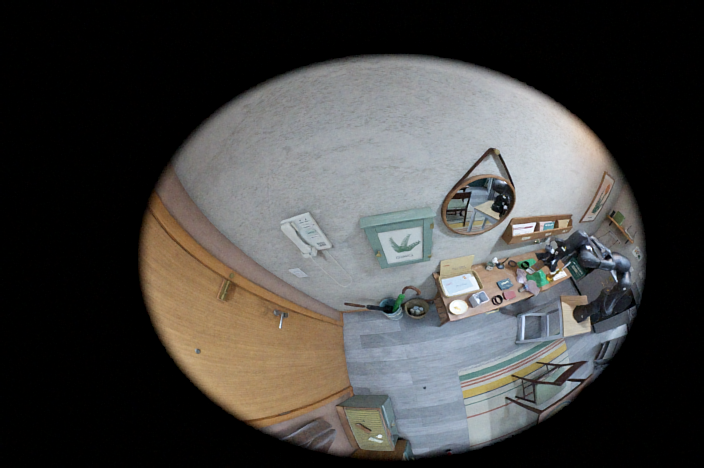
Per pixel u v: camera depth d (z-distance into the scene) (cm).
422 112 23.8
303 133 25.0
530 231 73.2
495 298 81.8
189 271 26.0
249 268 63.5
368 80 11.8
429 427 54.8
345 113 22.2
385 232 58.1
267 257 68.3
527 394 55.6
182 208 20.3
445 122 26.7
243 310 50.7
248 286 58.4
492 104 16.8
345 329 156.9
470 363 110.4
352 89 14.5
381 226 54.4
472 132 29.1
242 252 60.1
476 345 123.4
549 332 104.9
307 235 57.8
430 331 144.6
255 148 23.3
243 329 45.1
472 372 101.9
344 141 30.7
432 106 21.6
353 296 127.8
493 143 31.8
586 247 35.0
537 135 23.2
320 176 39.6
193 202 25.9
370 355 132.8
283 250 66.2
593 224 79.2
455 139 32.2
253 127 16.2
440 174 44.4
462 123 26.4
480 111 20.8
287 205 46.0
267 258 69.0
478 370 101.9
